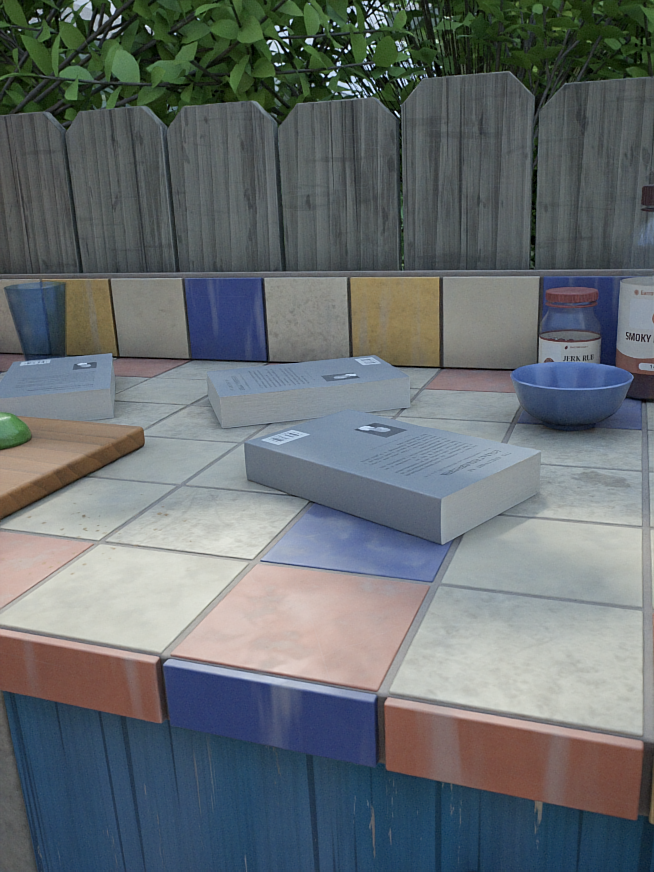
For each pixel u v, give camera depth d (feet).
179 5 8.979
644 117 2.655
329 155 3.041
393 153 2.960
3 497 1.802
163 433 2.396
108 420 2.554
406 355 3.053
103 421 2.546
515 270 2.847
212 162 3.207
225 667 1.227
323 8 11.506
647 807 1.053
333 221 3.111
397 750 1.140
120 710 1.302
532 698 1.110
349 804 1.349
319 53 9.785
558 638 1.249
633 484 1.842
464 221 2.945
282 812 1.406
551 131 2.762
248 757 1.395
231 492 1.909
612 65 9.768
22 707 1.555
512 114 2.786
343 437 1.951
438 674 1.174
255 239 3.241
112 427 2.262
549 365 2.412
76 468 2.017
